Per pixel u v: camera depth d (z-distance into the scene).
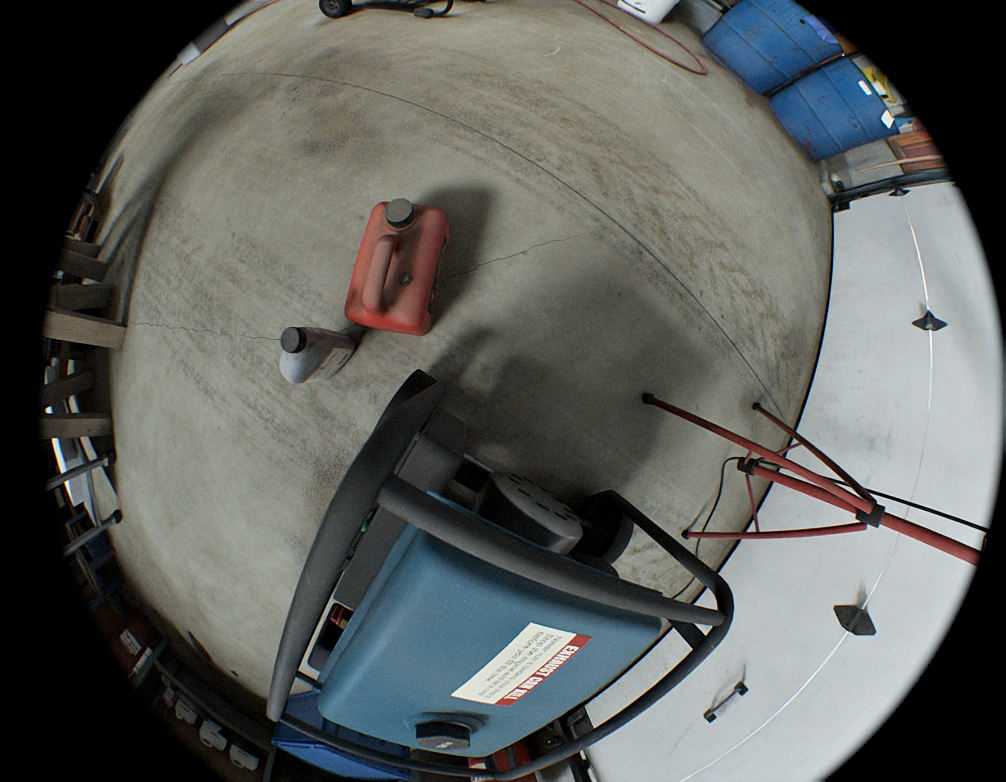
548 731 0.824
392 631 0.187
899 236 0.386
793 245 0.790
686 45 0.602
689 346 0.711
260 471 0.536
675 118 0.636
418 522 0.153
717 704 0.444
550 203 0.603
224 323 0.477
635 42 0.565
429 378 0.494
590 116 0.589
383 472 0.148
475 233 0.582
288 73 0.350
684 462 0.747
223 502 0.512
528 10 0.469
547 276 0.622
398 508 0.150
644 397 0.686
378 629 0.190
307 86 0.397
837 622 0.314
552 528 0.375
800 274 0.809
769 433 0.825
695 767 0.274
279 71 0.331
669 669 0.696
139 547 0.377
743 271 0.733
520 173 0.581
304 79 0.384
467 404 0.620
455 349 0.603
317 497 0.574
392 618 0.188
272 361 0.522
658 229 0.661
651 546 0.762
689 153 0.658
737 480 0.810
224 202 0.417
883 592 0.222
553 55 0.535
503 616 0.201
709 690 0.511
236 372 0.500
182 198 0.348
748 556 0.762
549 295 0.628
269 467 0.541
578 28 0.520
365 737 0.468
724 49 0.531
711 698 0.480
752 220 0.730
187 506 0.475
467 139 0.545
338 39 0.357
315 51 0.349
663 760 0.375
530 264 0.612
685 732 0.431
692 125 0.651
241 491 0.526
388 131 0.502
